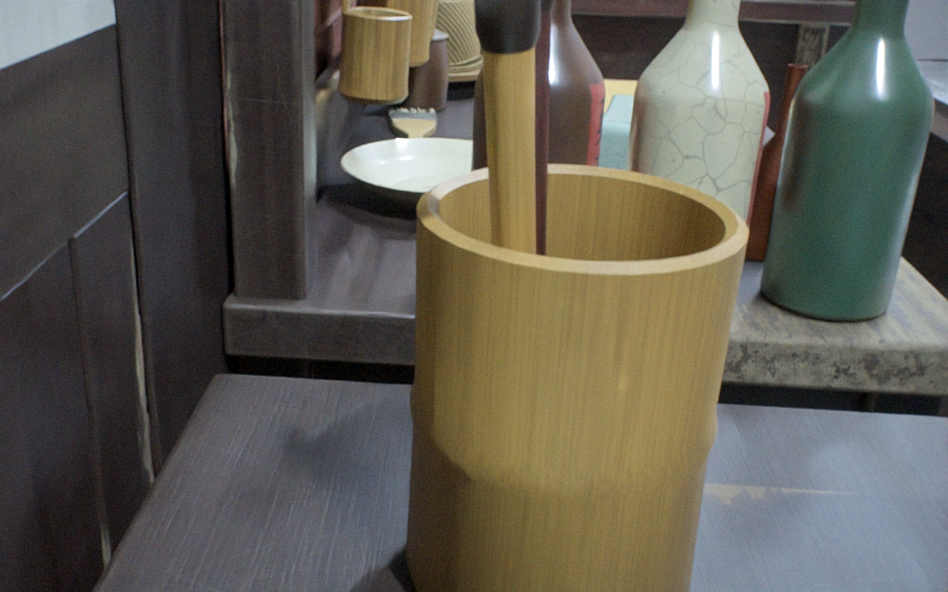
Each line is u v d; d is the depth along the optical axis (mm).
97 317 379
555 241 344
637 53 2113
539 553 287
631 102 848
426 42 750
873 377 535
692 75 505
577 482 276
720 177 515
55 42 328
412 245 638
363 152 752
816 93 518
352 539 358
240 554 349
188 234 479
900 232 533
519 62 243
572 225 342
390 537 360
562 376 265
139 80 400
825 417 451
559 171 336
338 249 627
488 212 332
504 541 290
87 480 379
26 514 327
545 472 277
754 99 506
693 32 511
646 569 295
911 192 526
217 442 415
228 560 345
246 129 518
